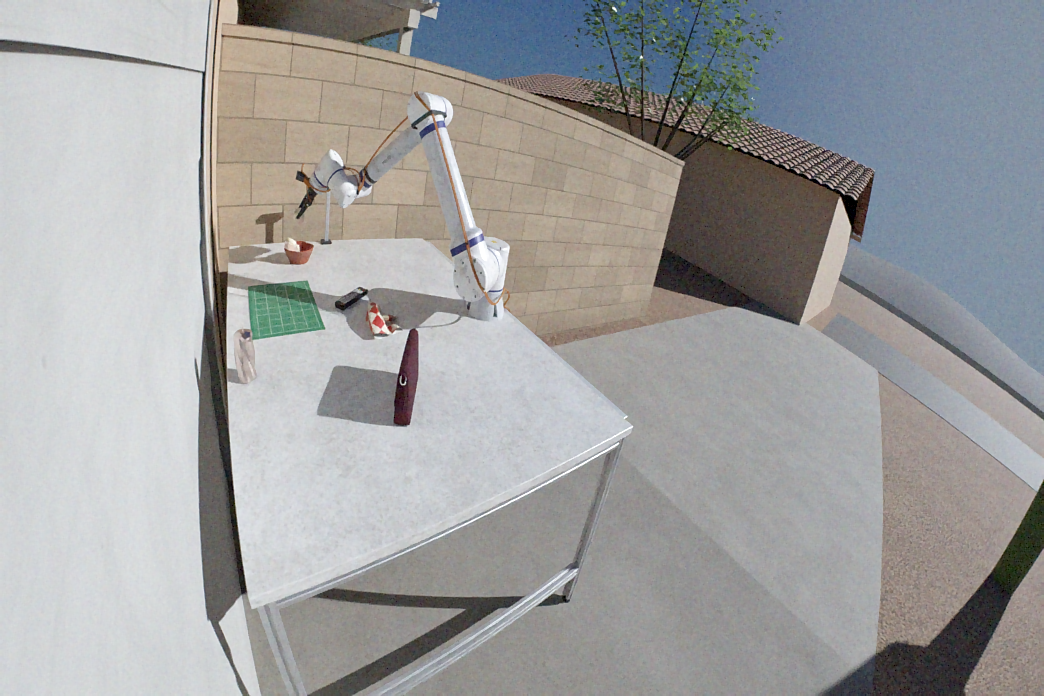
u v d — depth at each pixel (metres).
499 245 1.791
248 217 1.862
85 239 0.220
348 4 4.431
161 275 0.561
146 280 0.455
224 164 1.659
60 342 0.171
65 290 0.182
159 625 0.298
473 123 2.707
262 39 1.559
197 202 1.114
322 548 0.730
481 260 1.593
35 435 0.128
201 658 0.443
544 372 1.613
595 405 1.517
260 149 1.780
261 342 1.203
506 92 2.776
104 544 0.213
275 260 1.748
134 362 0.374
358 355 1.334
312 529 0.755
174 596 0.398
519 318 3.824
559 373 1.640
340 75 1.946
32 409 0.127
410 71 2.235
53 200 0.158
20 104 0.103
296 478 0.842
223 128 1.588
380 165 1.715
